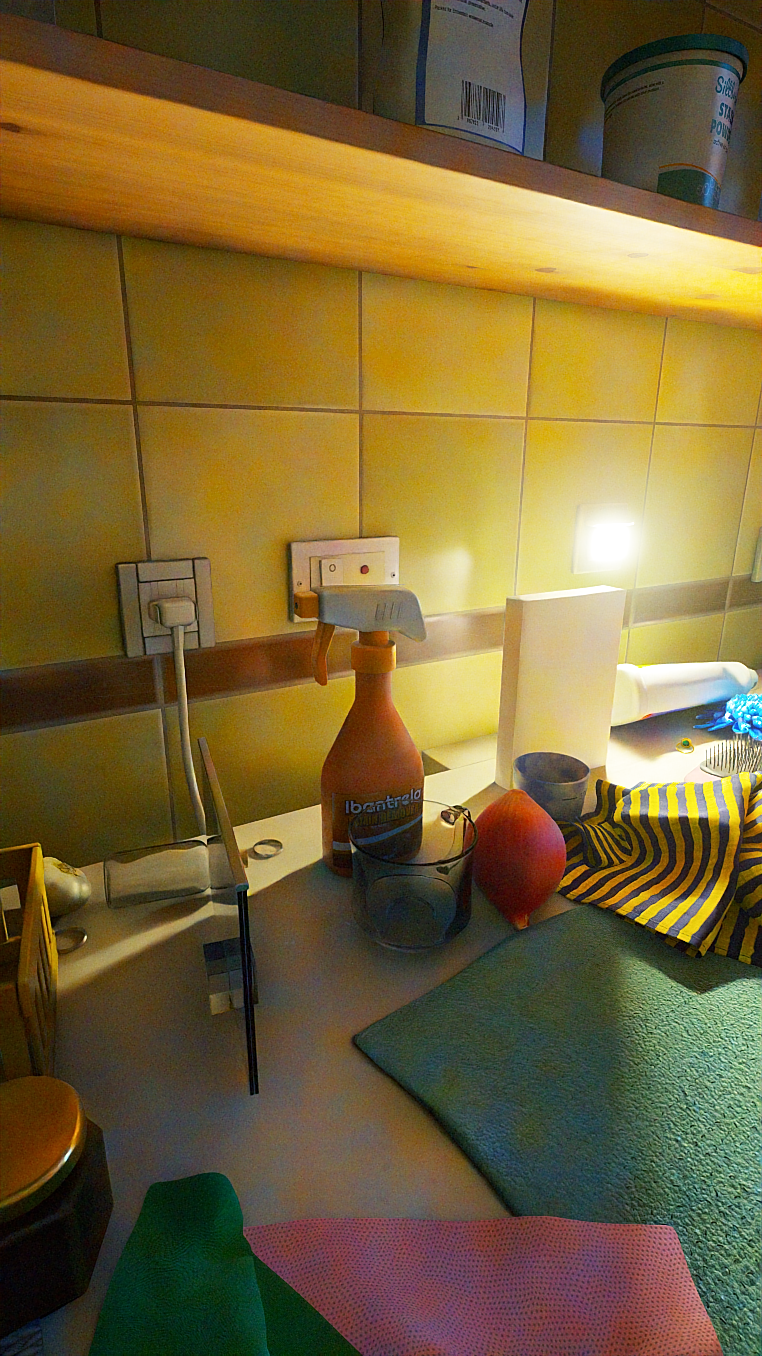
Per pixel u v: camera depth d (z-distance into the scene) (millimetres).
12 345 488
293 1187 312
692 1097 353
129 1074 368
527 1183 309
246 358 570
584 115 668
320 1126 340
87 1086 361
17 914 495
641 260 557
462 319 660
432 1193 310
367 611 488
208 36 498
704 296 681
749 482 947
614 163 565
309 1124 341
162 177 394
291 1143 332
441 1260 282
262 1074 369
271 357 580
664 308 738
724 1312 264
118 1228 295
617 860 551
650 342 788
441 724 783
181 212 452
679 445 858
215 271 541
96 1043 387
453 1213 302
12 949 437
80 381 515
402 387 648
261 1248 287
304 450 616
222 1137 335
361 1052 383
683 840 527
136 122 329
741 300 698
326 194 419
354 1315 253
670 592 924
